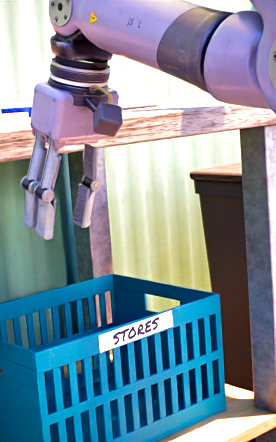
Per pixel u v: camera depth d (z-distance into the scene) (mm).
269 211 1387
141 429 1344
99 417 1475
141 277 2034
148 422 1355
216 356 1454
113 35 760
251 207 1415
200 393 1434
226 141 2224
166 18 710
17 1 1741
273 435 1457
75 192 1798
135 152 1990
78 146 1085
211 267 1860
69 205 1874
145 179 2038
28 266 1820
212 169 1835
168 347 1375
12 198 1772
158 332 1356
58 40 832
